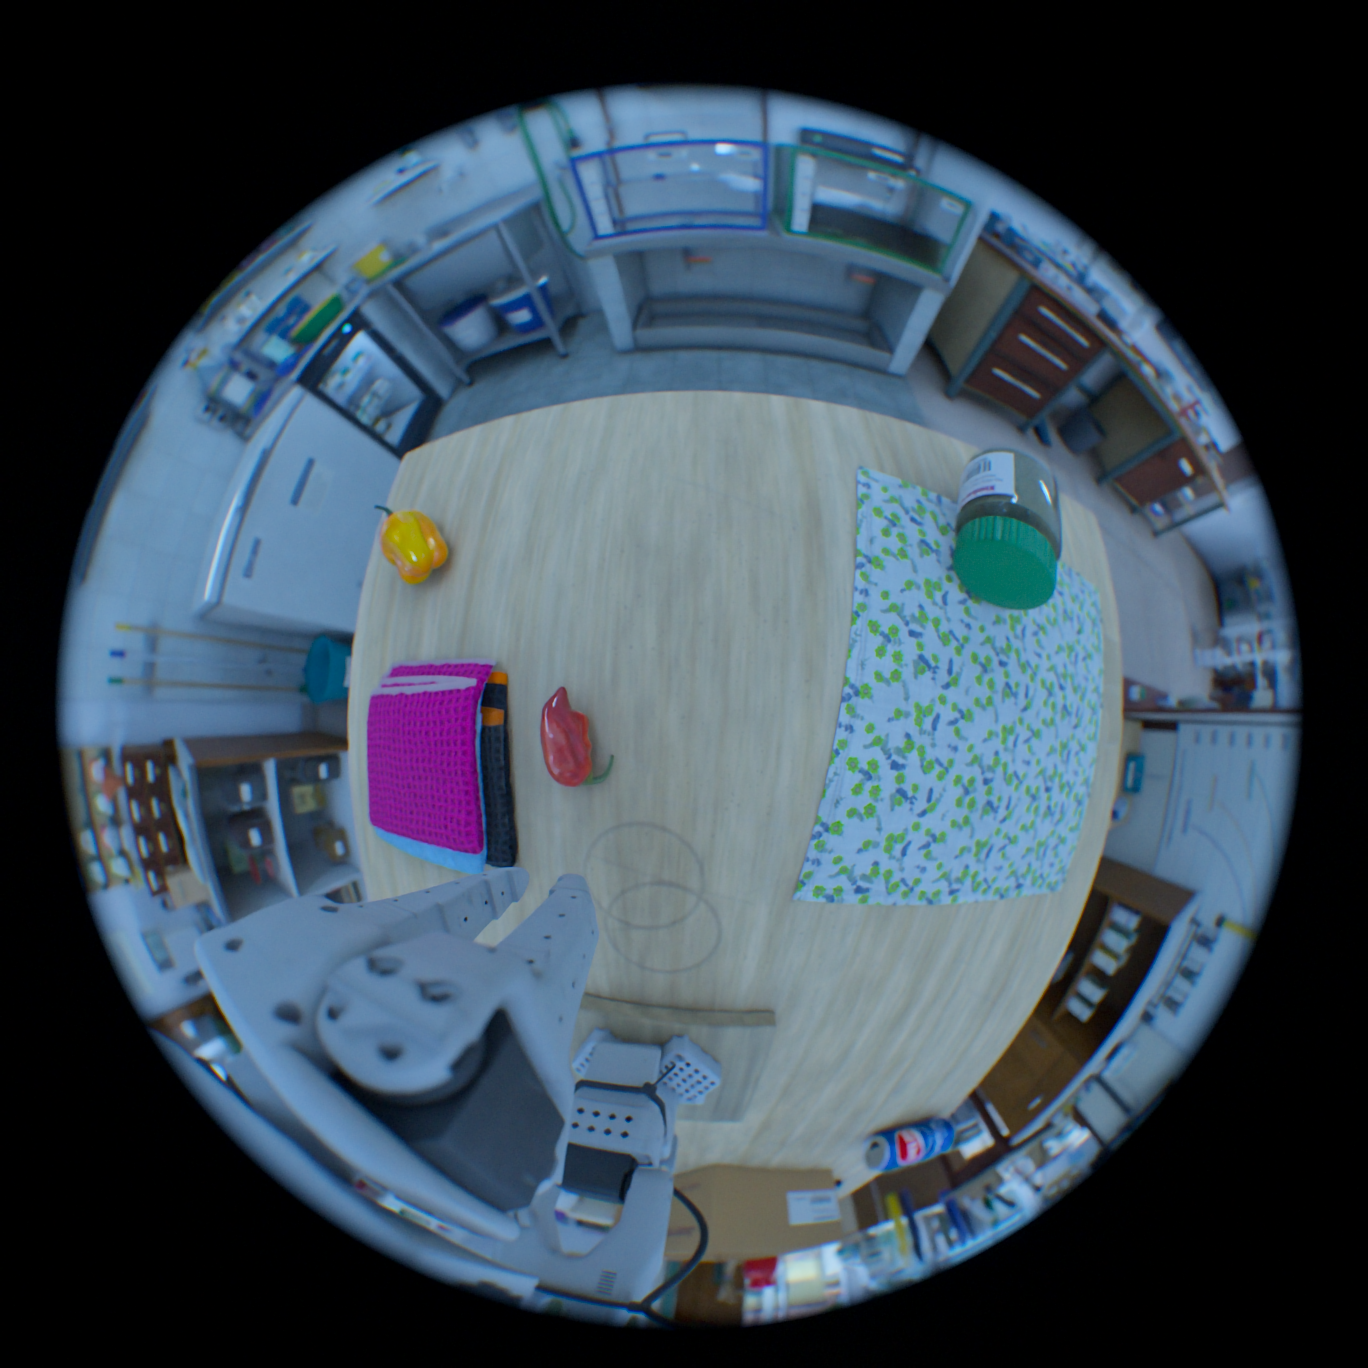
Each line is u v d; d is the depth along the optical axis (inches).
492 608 7.85
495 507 7.90
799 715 7.15
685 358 41.50
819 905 7.05
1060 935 5.94
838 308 36.47
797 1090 6.91
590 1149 2.66
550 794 7.66
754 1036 6.44
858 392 38.67
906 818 6.82
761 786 7.21
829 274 27.99
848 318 34.04
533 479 7.80
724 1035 6.51
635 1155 2.64
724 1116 6.44
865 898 6.89
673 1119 5.14
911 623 6.84
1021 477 4.01
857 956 6.91
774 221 15.67
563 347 41.17
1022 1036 21.19
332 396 28.06
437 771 6.65
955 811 6.67
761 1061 6.39
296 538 25.10
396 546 6.65
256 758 23.71
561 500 7.71
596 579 7.58
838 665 7.07
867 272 24.36
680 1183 6.50
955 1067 6.17
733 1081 6.45
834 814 7.00
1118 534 31.28
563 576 7.66
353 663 8.44
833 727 7.07
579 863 7.59
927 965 6.66
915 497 6.79
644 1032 6.71
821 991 6.98
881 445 6.90
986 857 6.51
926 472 6.77
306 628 34.92
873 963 6.85
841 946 6.96
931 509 6.74
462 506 8.03
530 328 35.73
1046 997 23.28
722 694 7.30
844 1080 6.74
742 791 7.25
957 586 6.68
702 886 7.31
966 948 6.52
